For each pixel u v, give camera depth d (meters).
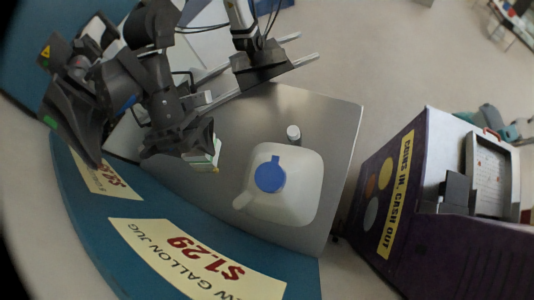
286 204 0.255
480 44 1.988
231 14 0.370
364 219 0.805
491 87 1.661
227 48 1.898
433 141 0.469
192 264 0.175
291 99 0.573
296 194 0.261
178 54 0.706
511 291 0.061
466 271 0.157
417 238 0.340
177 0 0.167
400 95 1.603
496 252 0.121
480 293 0.107
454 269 0.184
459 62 1.790
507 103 1.574
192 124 0.556
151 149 0.223
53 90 0.055
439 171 0.438
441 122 0.490
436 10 2.247
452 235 0.232
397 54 1.795
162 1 0.143
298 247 0.424
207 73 0.607
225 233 0.363
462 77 1.699
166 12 0.153
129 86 0.142
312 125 0.540
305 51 1.814
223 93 0.593
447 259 0.214
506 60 1.911
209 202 0.468
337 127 0.536
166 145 0.206
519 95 1.633
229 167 0.503
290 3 2.107
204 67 0.947
